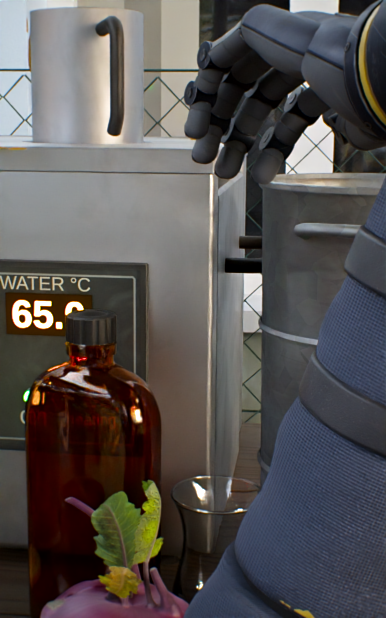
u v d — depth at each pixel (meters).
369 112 0.363
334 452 0.310
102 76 0.776
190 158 0.655
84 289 0.678
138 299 0.675
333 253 0.618
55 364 0.691
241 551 0.337
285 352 0.654
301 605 0.316
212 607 0.335
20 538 0.724
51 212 0.675
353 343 0.310
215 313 0.694
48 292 0.682
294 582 0.316
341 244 0.614
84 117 0.780
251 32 0.431
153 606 0.537
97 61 0.773
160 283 0.675
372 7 0.365
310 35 0.393
